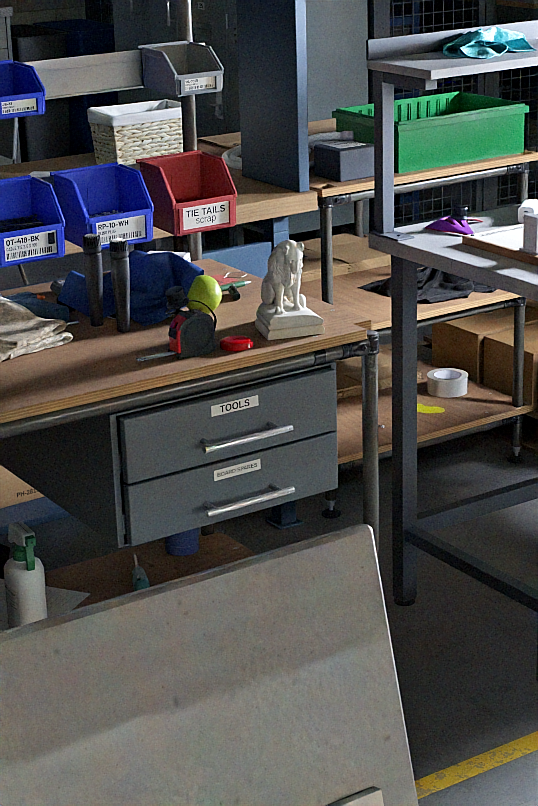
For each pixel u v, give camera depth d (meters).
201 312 2.663
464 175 4.128
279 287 2.751
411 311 3.484
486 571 3.424
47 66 2.963
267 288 2.786
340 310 2.892
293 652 0.120
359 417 4.397
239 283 3.048
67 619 0.111
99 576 3.269
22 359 2.679
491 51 3.347
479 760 3.091
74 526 4.178
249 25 3.885
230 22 6.309
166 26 6.722
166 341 2.749
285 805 0.120
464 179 4.131
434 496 4.294
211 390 2.672
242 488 2.730
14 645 0.109
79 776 0.111
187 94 2.992
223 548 3.377
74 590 3.212
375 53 3.345
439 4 9.130
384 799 0.124
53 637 0.110
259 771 0.119
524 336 4.631
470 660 3.458
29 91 2.872
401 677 3.399
